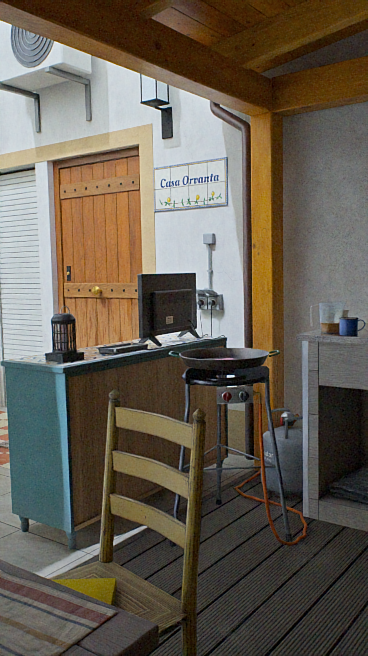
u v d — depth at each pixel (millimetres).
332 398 3019
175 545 2691
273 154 3429
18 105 4951
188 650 1381
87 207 4697
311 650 1940
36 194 5065
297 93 3294
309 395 2906
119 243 4536
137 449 2991
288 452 3157
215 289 3980
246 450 3736
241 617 2130
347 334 2768
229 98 3102
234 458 3925
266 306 3520
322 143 3464
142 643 771
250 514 3025
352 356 2764
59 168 4829
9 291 5384
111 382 2821
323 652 1926
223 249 3917
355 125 3344
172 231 4145
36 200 5072
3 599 866
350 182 3388
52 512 2696
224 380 2695
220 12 2868
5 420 5077
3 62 4458
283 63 3563
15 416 2791
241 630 2053
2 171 5269
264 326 3540
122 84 4290
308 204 3546
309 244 3565
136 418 1560
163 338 3560
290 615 2138
